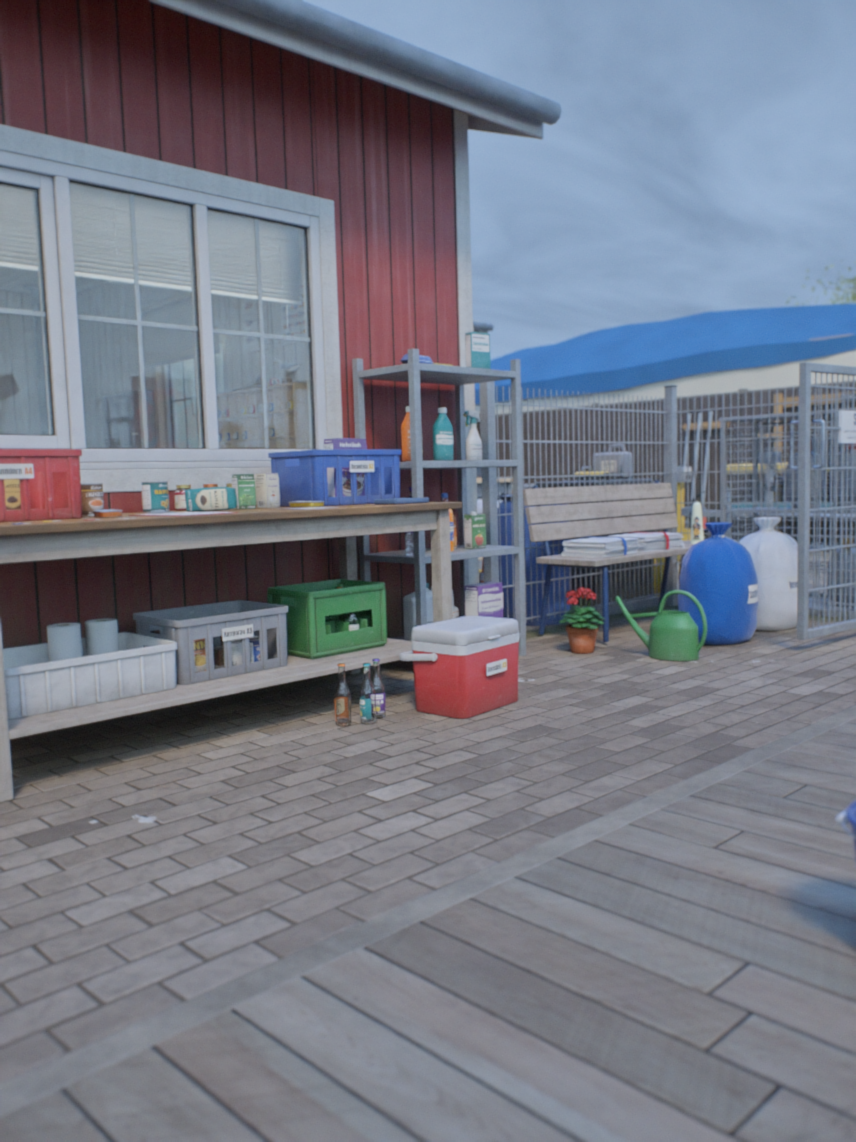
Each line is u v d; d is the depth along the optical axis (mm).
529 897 2049
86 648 3387
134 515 3316
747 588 4908
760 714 3541
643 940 1846
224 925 1967
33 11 3450
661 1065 1456
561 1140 1298
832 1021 1558
